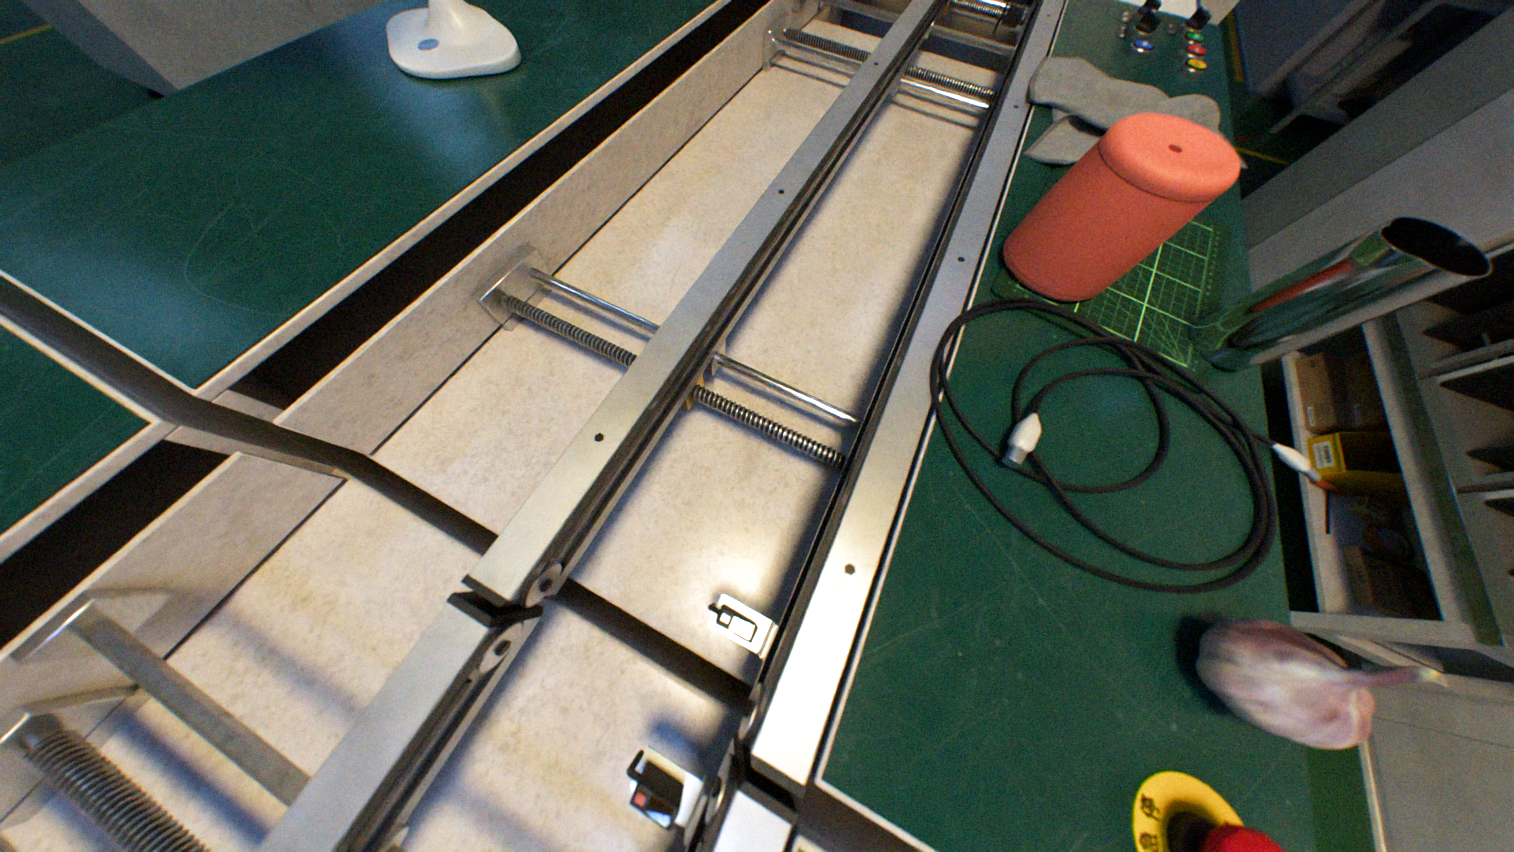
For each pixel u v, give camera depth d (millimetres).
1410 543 969
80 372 237
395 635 282
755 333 416
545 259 411
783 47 620
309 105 360
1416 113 1207
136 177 309
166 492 316
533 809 246
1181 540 226
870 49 704
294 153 331
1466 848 784
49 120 1683
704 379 388
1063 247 266
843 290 449
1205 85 470
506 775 252
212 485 247
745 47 575
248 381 314
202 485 244
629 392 250
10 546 200
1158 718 188
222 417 295
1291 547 1153
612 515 326
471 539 341
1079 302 299
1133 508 233
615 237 467
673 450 354
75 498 212
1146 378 270
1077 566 217
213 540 261
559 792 250
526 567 203
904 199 526
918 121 610
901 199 525
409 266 431
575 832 242
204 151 326
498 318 377
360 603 289
